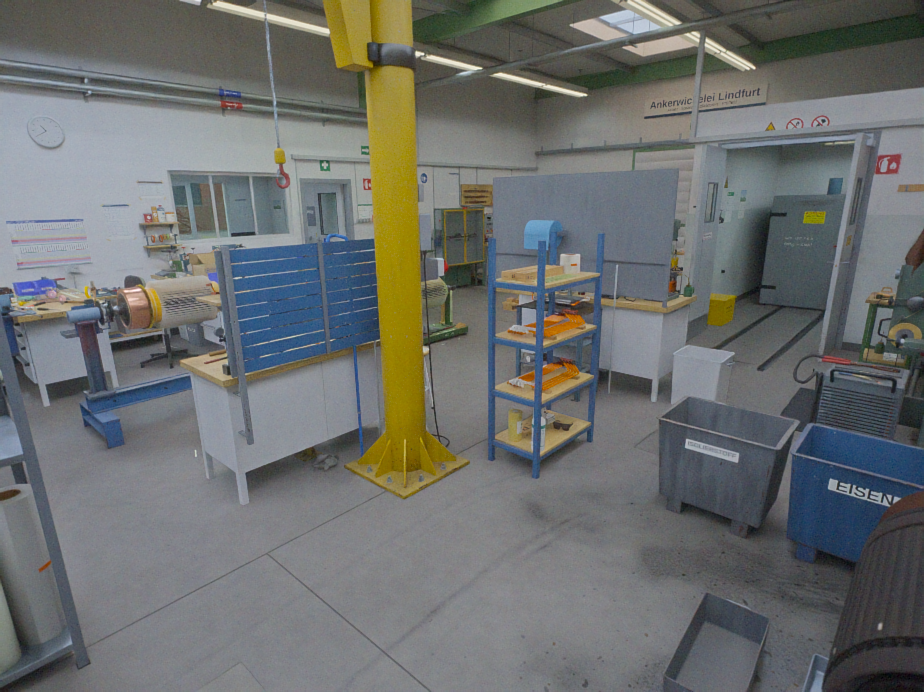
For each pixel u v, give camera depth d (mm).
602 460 3620
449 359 5953
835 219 7690
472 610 2322
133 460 3731
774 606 2318
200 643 2173
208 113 7101
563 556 2660
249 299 2876
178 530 2925
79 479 3486
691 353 4704
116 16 6189
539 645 2135
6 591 1961
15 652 1948
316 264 3144
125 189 6548
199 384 3227
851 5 7320
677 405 3089
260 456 3186
